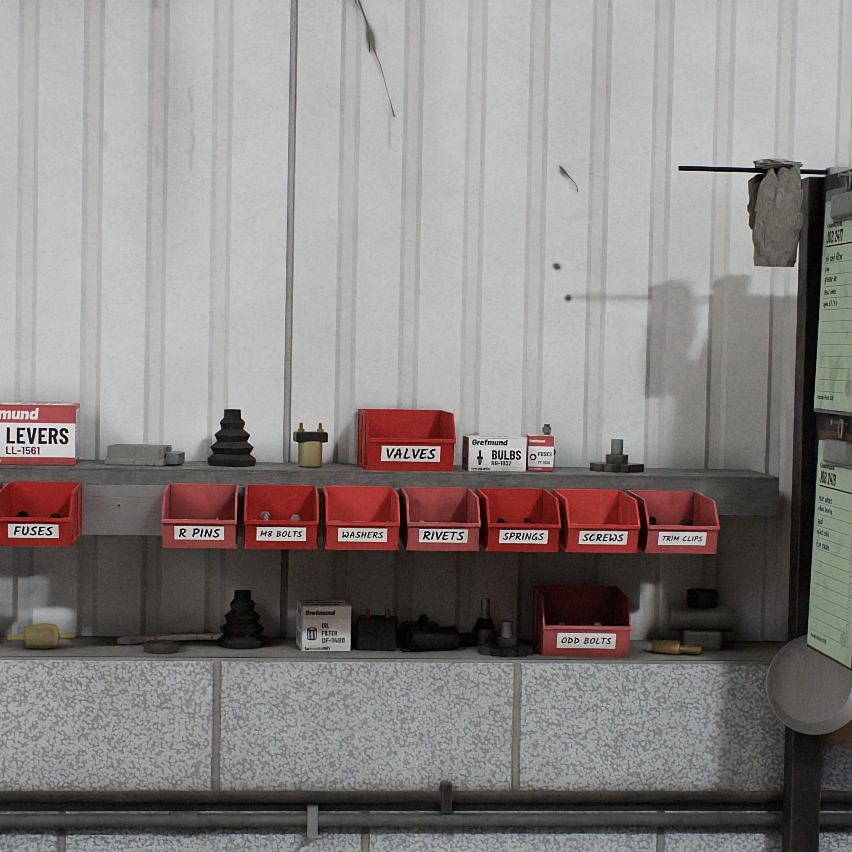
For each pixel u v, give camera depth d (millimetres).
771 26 3039
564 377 3035
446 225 3009
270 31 2972
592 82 3020
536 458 2913
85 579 2990
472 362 3027
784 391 3069
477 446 2887
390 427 3005
